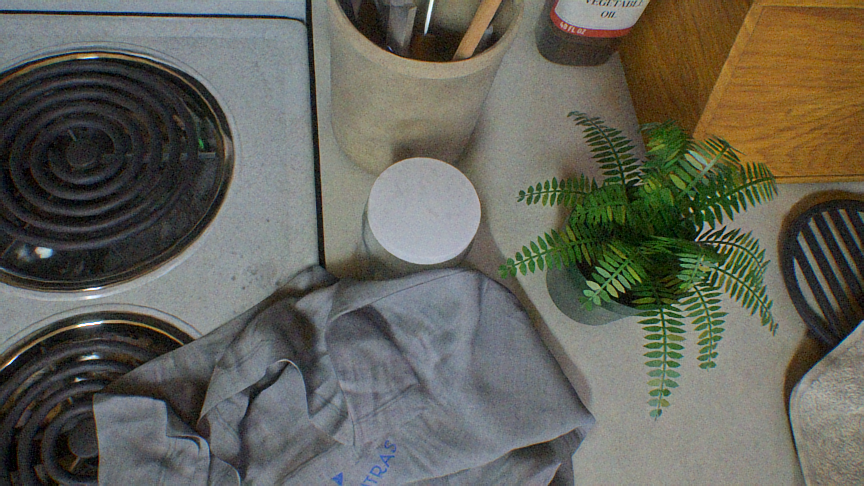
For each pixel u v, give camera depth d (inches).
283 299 19.52
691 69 21.84
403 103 18.34
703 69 21.18
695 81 21.64
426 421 18.79
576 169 24.20
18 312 18.99
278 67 23.85
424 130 19.65
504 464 18.77
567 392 19.27
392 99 18.28
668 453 20.35
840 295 22.85
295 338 19.04
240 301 20.10
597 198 15.97
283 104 23.23
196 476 16.80
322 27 25.14
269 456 17.73
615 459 20.03
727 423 21.04
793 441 21.12
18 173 20.15
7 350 18.44
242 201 21.47
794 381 22.00
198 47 23.68
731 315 22.67
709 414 21.07
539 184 17.64
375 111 19.14
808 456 20.22
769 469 20.62
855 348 21.59
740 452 20.71
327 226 21.77
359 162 22.40
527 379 19.27
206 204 21.29
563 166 24.17
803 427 20.80
